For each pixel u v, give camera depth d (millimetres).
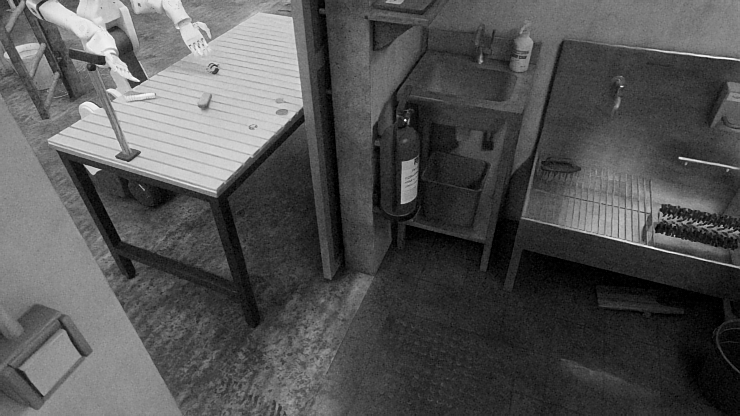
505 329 2045
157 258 2092
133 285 2271
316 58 1600
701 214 1871
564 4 1824
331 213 2074
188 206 2689
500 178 1926
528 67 1970
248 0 5230
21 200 587
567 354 1951
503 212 2534
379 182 2002
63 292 674
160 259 2087
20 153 573
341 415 1783
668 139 1966
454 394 1829
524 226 1903
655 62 1810
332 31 1566
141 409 892
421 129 2404
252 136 1801
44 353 597
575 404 1796
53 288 657
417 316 2104
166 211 2661
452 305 2144
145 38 4498
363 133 1776
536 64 1985
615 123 2005
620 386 1845
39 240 622
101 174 2657
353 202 2020
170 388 1878
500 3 1906
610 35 1832
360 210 2034
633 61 1836
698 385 1842
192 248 2444
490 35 1996
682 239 1903
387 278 2268
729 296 1756
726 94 1729
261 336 2045
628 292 2125
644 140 2005
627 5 1751
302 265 2341
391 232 2398
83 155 1755
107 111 1589
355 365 1934
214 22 4766
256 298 2197
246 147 1735
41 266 633
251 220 2591
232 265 1824
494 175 2412
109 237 2112
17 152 570
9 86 3824
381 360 1942
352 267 2295
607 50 1845
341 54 1606
